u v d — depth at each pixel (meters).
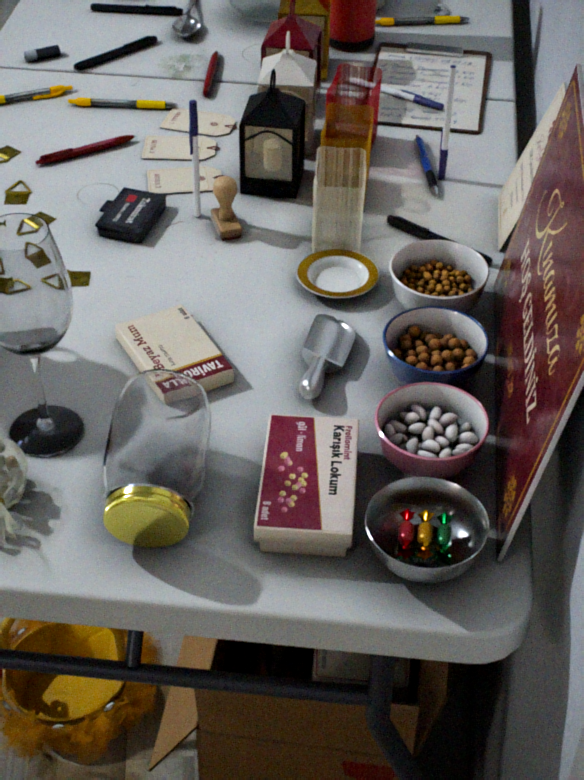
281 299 1.370
